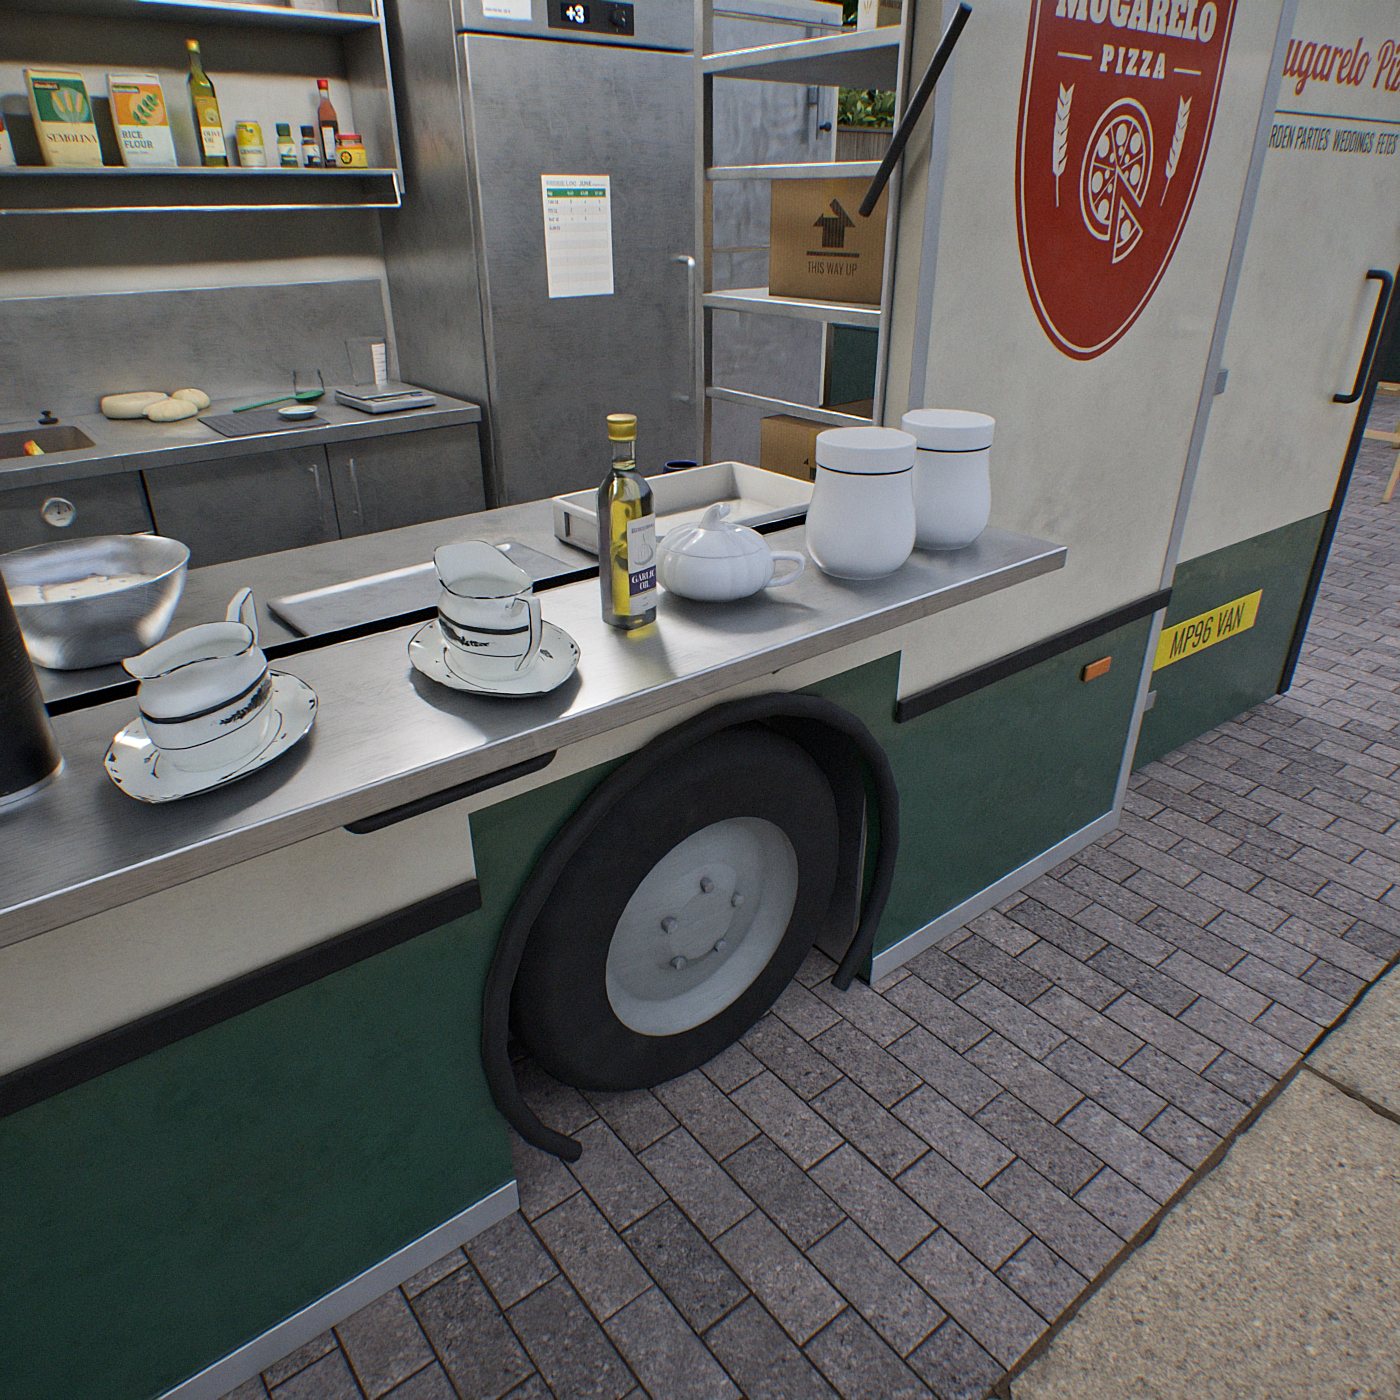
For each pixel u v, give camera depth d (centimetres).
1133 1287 144.3
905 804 184.8
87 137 235.6
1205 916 218.8
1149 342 181.2
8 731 75.1
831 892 183.7
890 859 184.1
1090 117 149.2
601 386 289.8
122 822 74.0
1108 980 201.2
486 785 92.1
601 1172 161.9
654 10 259.7
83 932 98.7
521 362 271.6
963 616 174.9
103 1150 108.3
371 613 134.4
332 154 275.1
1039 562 128.3
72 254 254.7
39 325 254.6
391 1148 134.8
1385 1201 156.2
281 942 113.0
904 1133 168.4
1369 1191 157.8
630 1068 164.6
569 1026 151.6
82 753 83.4
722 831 164.9
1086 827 237.7
